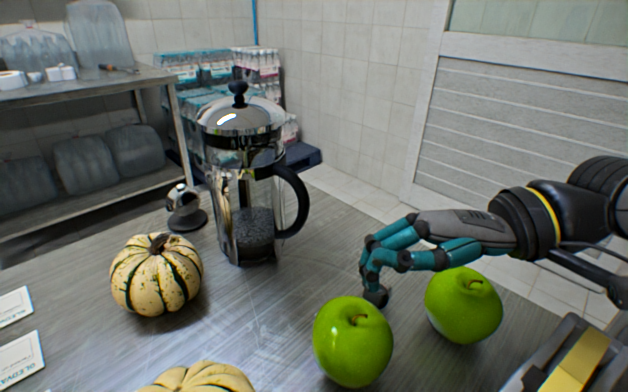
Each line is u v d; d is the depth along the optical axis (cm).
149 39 203.1
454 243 24.1
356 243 47.4
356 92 205.9
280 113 36.4
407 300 38.3
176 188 48.0
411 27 165.2
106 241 46.3
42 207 152.2
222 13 231.4
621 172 23.5
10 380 28.2
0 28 151.8
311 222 51.8
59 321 34.3
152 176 182.6
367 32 184.9
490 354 32.2
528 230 24.0
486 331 29.6
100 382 28.8
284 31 234.2
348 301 29.2
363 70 196.1
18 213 147.3
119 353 31.4
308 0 208.0
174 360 31.0
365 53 190.8
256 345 32.7
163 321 34.9
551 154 135.7
